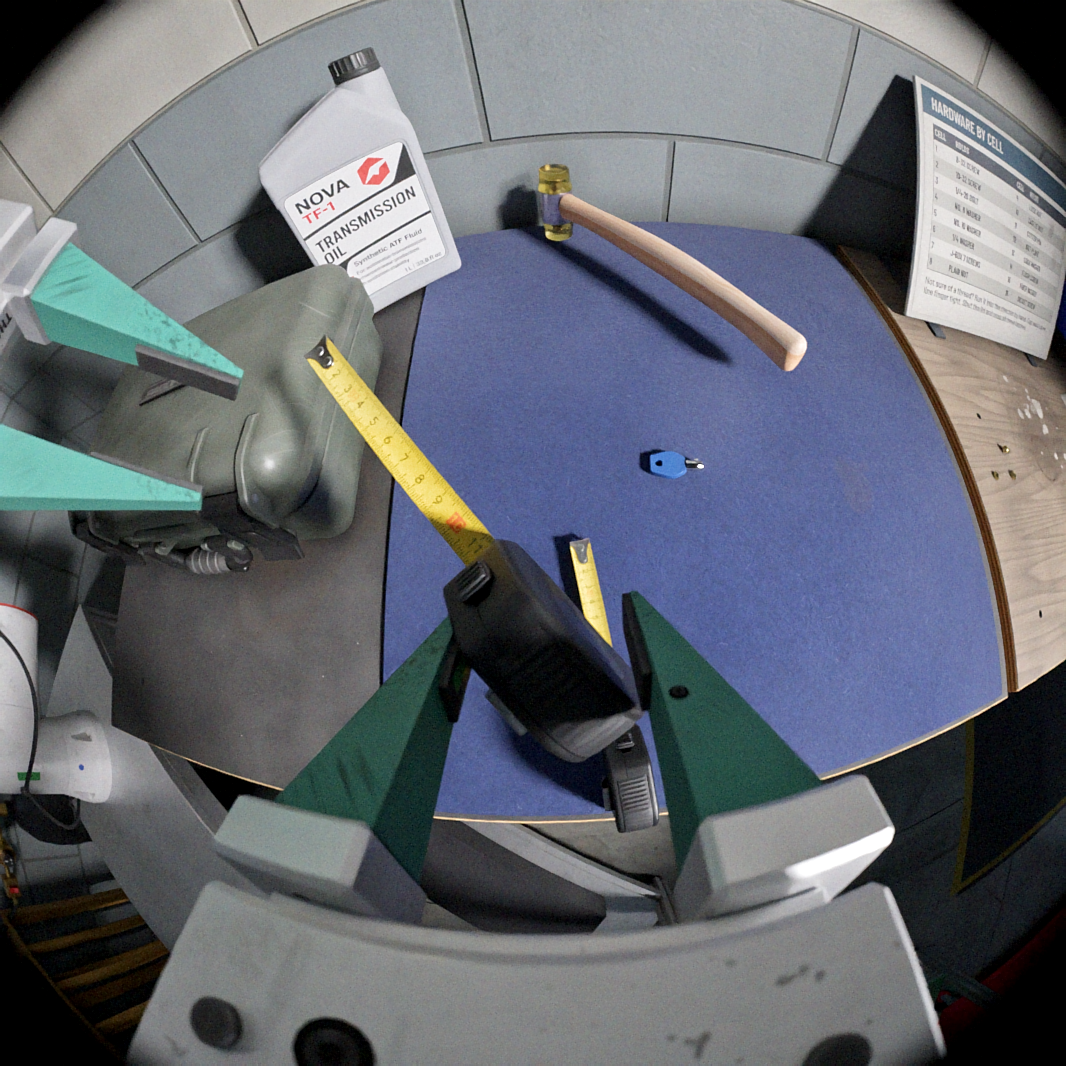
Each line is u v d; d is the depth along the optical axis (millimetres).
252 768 245
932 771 779
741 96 239
